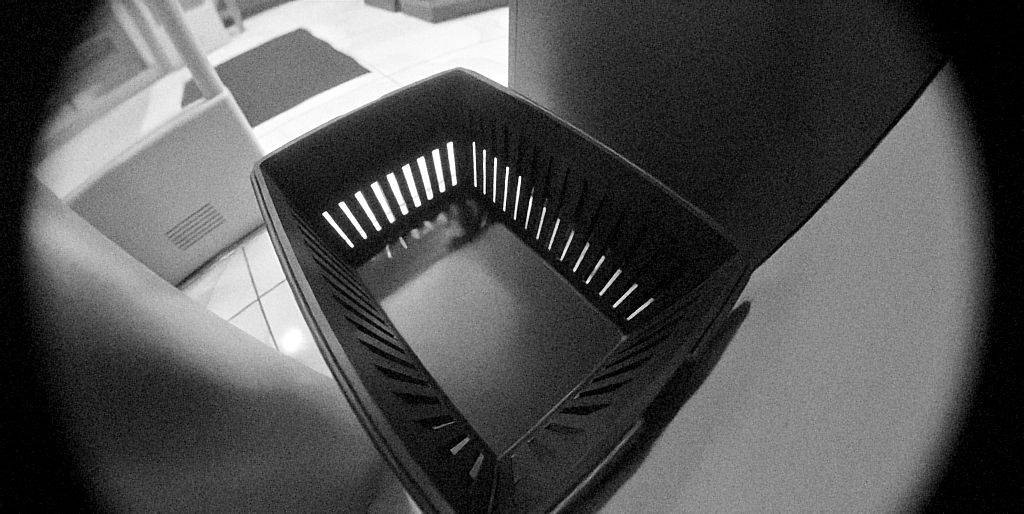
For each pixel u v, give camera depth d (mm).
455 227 529
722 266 266
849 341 88
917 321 59
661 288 351
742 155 276
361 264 488
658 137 347
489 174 493
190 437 119
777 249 300
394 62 1065
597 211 364
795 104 207
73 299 75
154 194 404
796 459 72
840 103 176
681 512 103
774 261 279
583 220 386
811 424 78
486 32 1229
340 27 1395
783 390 111
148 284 134
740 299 305
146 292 127
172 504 96
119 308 101
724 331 273
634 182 302
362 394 183
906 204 96
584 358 411
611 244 381
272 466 179
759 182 276
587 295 454
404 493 372
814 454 67
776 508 64
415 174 478
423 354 412
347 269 438
